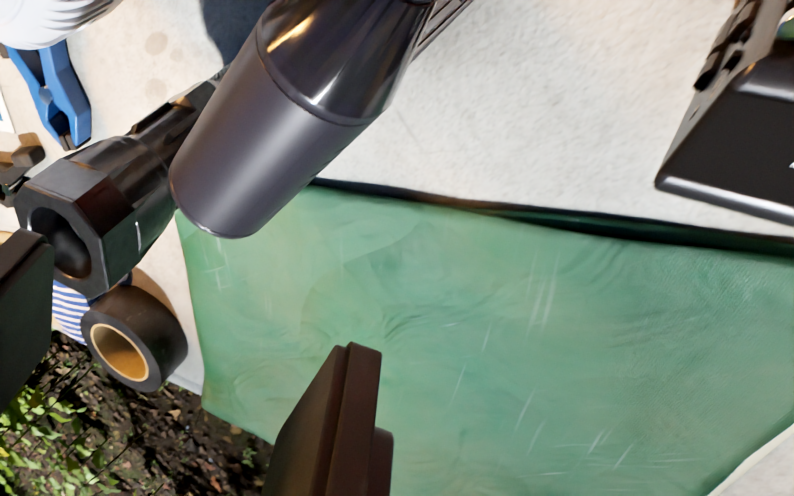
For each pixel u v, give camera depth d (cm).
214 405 53.8
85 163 22.0
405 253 29.5
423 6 11.3
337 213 30.9
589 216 22.5
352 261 32.7
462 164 24.7
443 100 23.4
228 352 47.3
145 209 22.6
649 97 18.5
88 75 37.4
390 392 38.5
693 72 17.2
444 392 34.9
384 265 31.2
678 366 23.4
